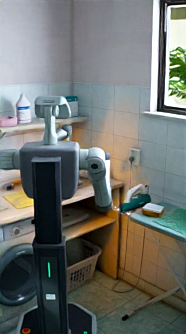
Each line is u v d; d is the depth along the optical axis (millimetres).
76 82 2960
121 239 2929
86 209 3030
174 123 2337
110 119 2759
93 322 2106
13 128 2424
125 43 2500
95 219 2837
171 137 2377
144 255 2770
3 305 2241
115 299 2732
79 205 3113
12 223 2172
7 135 2685
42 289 1806
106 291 2837
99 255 3090
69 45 2899
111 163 2844
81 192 2507
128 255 2903
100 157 1799
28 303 2392
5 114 2633
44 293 1811
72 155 1724
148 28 2328
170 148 2400
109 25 2573
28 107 2582
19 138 2767
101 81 2750
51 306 1835
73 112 2877
